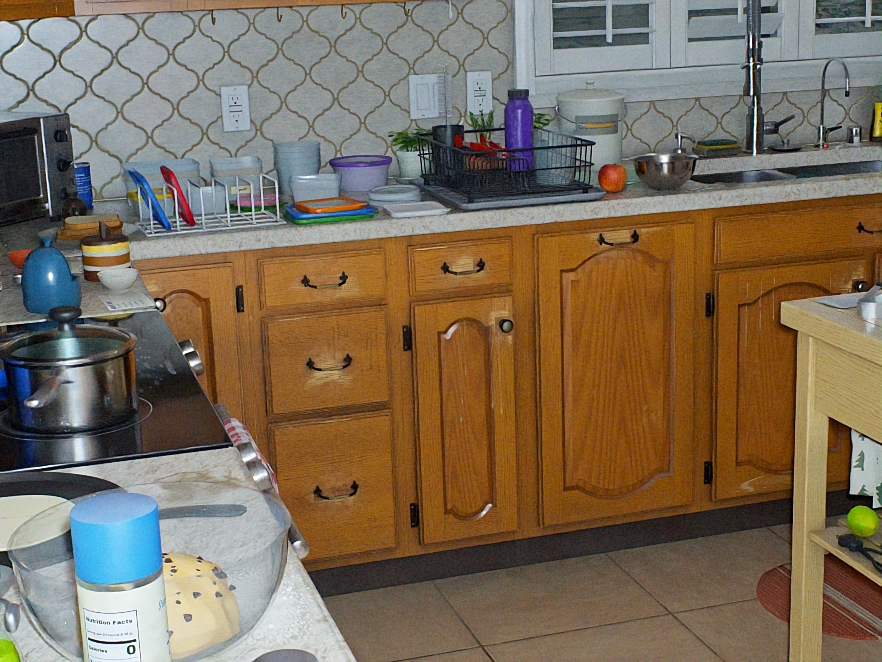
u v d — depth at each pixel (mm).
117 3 3262
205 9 3322
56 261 2417
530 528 3522
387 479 3361
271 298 3183
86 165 3455
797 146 4076
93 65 3563
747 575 3522
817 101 4172
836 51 4122
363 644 3236
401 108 3817
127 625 958
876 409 2204
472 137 3890
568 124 3804
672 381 3527
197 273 3123
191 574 1196
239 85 3674
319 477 3310
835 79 4181
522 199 3297
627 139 4024
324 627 1238
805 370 2369
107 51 3565
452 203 3324
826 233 3558
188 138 3670
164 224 3185
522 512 3506
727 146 4010
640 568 3585
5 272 2787
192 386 1974
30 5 3101
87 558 949
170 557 1220
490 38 3844
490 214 3275
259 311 3202
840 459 3720
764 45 4052
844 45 4125
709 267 3507
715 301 3519
